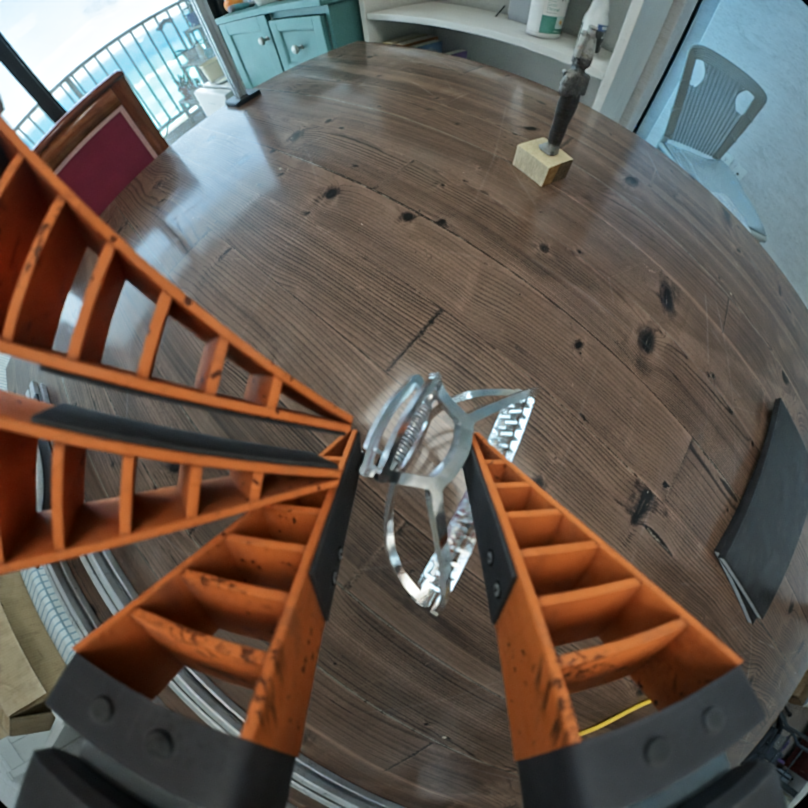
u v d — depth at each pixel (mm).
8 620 245
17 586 341
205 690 184
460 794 153
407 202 289
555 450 230
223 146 351
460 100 339
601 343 246
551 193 286
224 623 52
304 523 70
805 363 218
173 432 53
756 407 218
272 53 569
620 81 309
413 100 343
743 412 219
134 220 334
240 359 58
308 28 434
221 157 343
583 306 254
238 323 271
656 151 310
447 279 266
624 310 251
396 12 394
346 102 352
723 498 204
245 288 279
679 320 246
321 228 288
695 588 187
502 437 138
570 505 220
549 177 276
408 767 169
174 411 257
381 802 148
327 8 365
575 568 58
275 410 58
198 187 330
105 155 352
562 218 277
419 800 153
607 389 237
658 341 243
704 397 227
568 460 228
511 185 290
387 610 212
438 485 95
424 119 327
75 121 227
